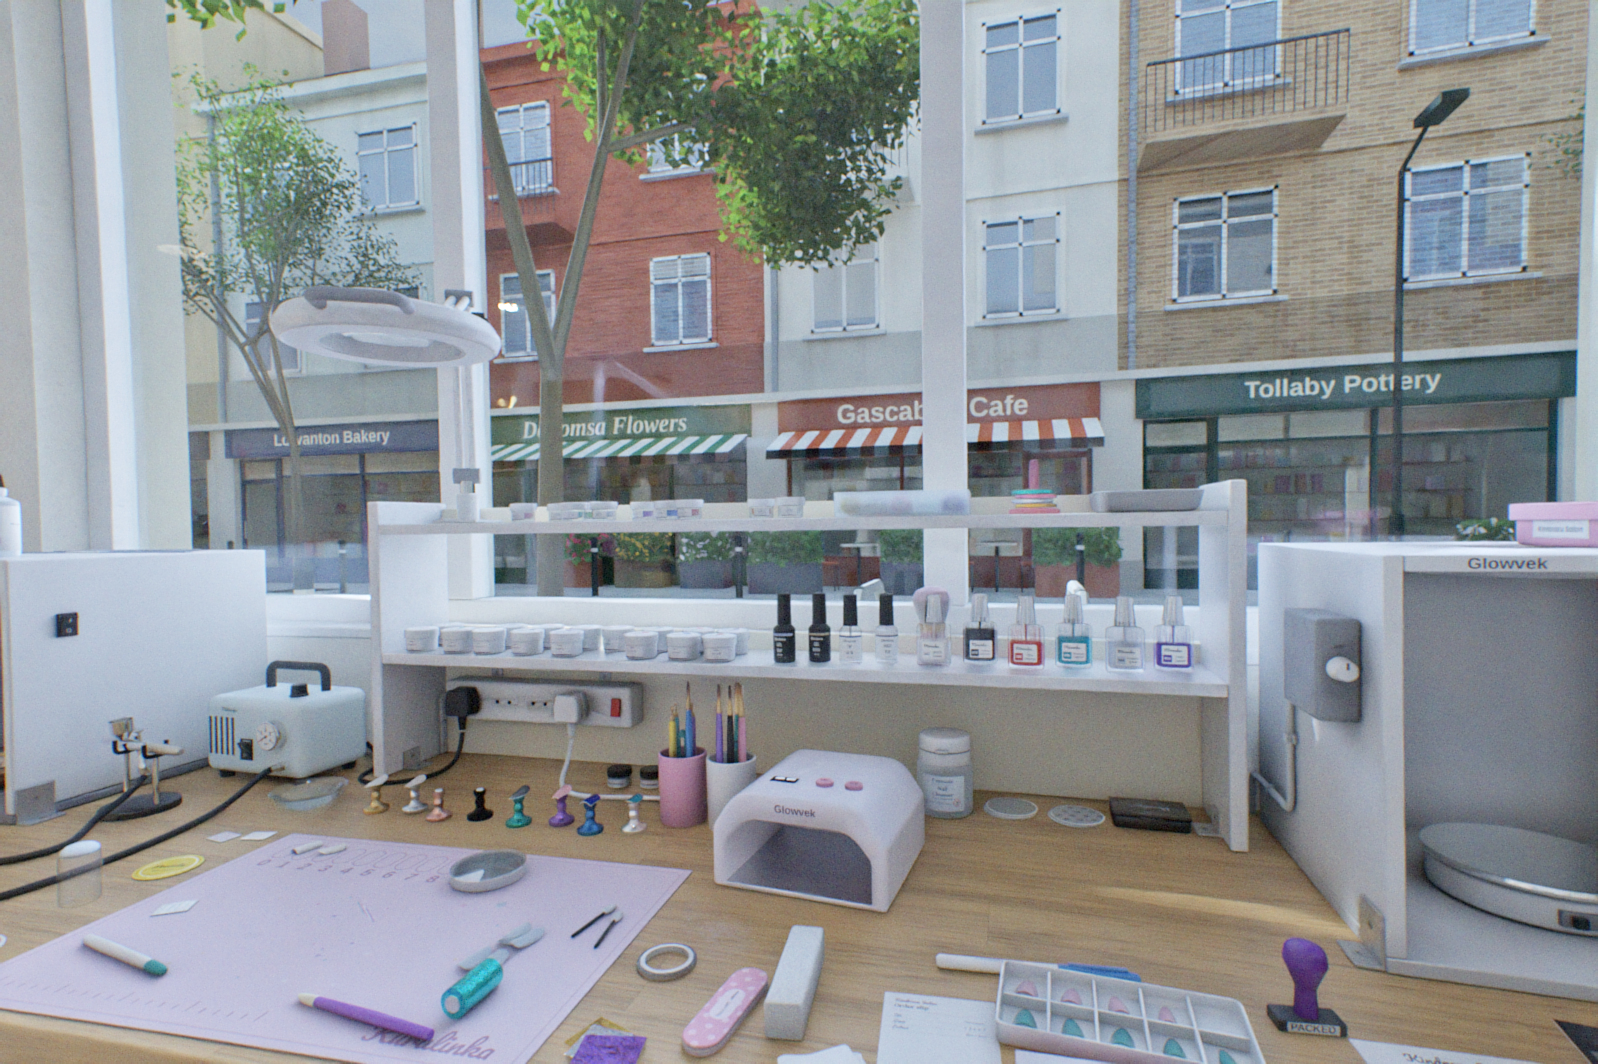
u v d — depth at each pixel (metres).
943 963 0.581
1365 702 0.601
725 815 0.714
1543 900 0.613
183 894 0.727
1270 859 0.766
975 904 0.680
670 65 4.862
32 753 0.930
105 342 1.439
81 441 1.450
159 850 0.832
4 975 0.605
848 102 5.560
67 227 1.436
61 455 1.421
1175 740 0.905
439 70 1.242
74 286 1.444
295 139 12.867
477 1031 0.519
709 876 0.740
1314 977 0.507
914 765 0.984
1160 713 0.908
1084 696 0.929
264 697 1.048
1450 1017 0.529
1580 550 0.598
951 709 0.970
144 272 1.555
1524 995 0.554
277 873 0.764
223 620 1.142
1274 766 0.813
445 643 1.032
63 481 1.423
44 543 1.396
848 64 5.180
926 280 1.053
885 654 0.902
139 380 1.491
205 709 1.117
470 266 1.257
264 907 0.697
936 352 1.052
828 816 0.678
